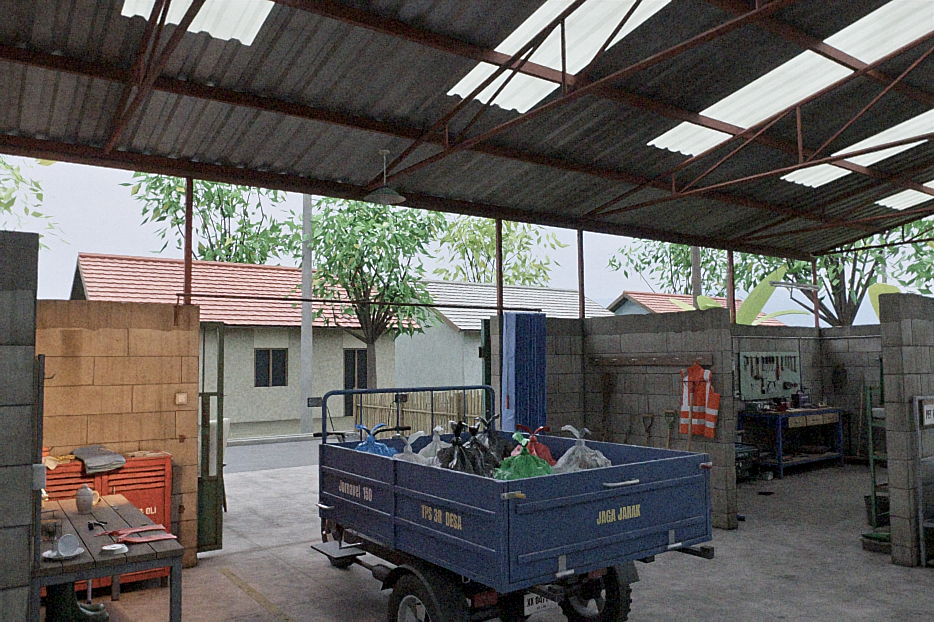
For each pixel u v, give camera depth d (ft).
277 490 28.549
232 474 32.868
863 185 28.233
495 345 24.006
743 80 18.883
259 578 16.729
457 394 29.222
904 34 17.443
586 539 9.833
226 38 14.416
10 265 8.141
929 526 16.671
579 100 18.780
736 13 15.294
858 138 23.598
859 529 20.611
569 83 17.306
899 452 17.056
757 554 18.194
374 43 15.222
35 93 15.351
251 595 15.477
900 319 17.133
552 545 9.469
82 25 13.460
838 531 20.429
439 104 18.035
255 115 17.515
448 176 22.551
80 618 11.839
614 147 21.886
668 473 10.917
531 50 15.277
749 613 13.956
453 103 18.130
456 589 10.651
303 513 24.065
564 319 25.649
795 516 22.442
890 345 17.311
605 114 19.702
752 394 31.865
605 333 25.179
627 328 24.348
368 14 14.154
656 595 15.153
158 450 17.248
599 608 13.006
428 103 17.963
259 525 22.309
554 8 14.944
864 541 18.305
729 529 20.910
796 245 35.734
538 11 14.855
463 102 17.331
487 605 10.987
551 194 25.093
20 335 8.155
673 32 16.266
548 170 22.881
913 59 18.823
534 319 23.839
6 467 7.995
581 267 26.540
